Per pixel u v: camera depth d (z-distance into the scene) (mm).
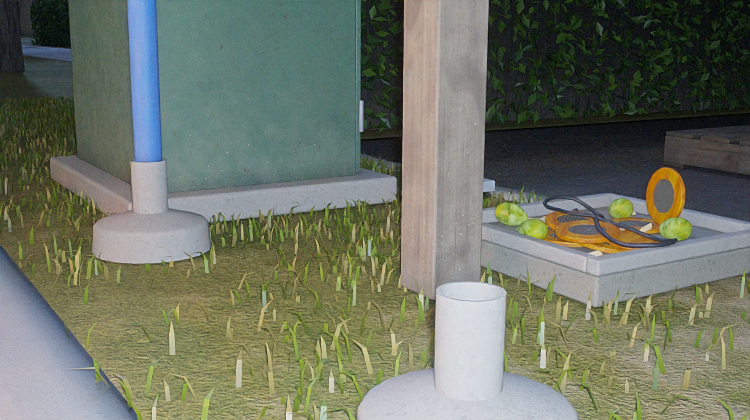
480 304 748
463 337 755
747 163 3262
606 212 1684
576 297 1277
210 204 1771
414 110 1268
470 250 1297
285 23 1852
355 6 1932
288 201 1863
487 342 757
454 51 1219
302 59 1888
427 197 1262
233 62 1807
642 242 1385
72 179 2072
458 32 1217
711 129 3660
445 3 1197
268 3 1824
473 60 1239
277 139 1890
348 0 1921
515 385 809
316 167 1952
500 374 776
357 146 2000
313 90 1915
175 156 1778
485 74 1254
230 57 1802
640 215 1658
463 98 1241
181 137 1777
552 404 789
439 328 772
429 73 1227
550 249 1315
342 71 1944
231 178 1850
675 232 1429
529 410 765
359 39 1954
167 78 1741
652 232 1503
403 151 1303
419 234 1289
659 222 1538
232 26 1792
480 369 760
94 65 2028
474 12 1225
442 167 1243
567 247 1310
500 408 758
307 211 1895
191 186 1807
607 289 1252
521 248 1371
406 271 1329
